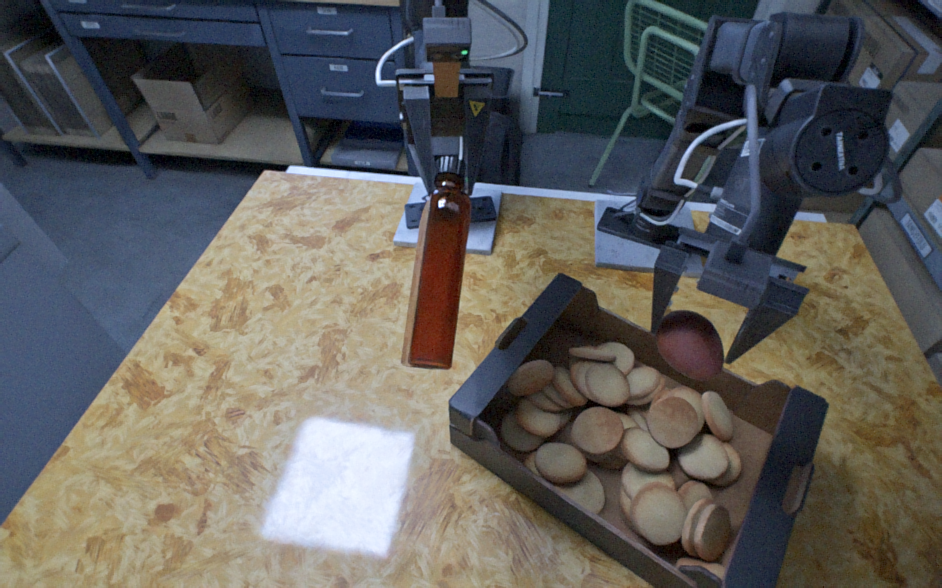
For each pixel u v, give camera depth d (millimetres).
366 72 1906
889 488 674
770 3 2128
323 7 1750
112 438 730
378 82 557
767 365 806
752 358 815
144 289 2007
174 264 2101
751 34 458
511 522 649
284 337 850
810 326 858
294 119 2113
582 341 833
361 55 1859
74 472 696
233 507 663
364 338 847
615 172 2519
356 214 1066
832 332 849
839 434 727
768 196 405
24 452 1039
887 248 1534
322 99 2021
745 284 353
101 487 682
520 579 605
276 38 1860
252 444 722
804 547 626
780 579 603
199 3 1806
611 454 681
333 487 680
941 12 1403
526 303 897
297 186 1133
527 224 1041
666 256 441
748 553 517
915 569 609
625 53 1966
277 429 737
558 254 980
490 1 2300
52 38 2363
